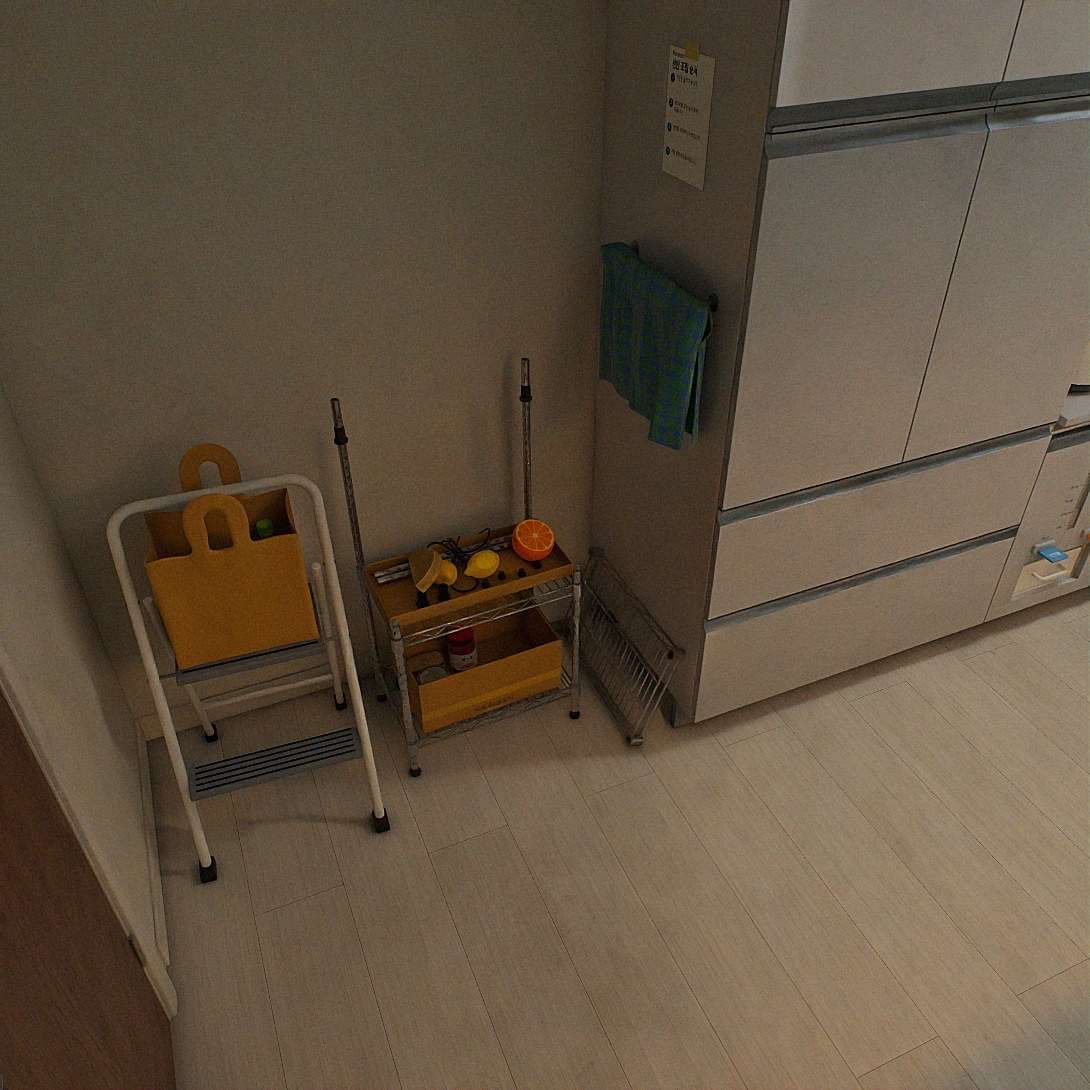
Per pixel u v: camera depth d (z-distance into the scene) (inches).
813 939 74.20
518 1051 67.46
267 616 73.26
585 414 90.89
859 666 98.87
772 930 74.84
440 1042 68.01
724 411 68.71
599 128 75.40
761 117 56.50
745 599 80.03
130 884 67.45
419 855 80.69
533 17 68.68
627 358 76.19
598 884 78.29
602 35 71.39
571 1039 68.11
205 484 78.99
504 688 87.31
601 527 96.91
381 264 74.46
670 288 67.14
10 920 40.43
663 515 82.52
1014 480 86.12
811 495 76.51
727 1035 68.25
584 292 83.28
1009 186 65.89
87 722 67.22
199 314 70.98
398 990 71.14
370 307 76.09
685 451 75.83
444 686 83.68
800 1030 68.50
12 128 59.84
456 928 75.20
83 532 77.02
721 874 78.96
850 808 84.28
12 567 56.96
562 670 98.74
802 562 80.33
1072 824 82.71
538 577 82.47
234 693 92.38
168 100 62.41
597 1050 67.47
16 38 57.39
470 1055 67.26
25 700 50.02
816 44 53.95
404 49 66.42
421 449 85.63
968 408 77.71
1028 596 99.00
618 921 75.58
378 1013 69.75
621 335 75.55
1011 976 71.64
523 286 80.55
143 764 85.73
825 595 84.43
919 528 84.37
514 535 84.07
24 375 68.42
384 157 69.99
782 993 70.72
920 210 63.89
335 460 82.69
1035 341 76.36
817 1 52.52
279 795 85.94
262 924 75.61
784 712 93.69
